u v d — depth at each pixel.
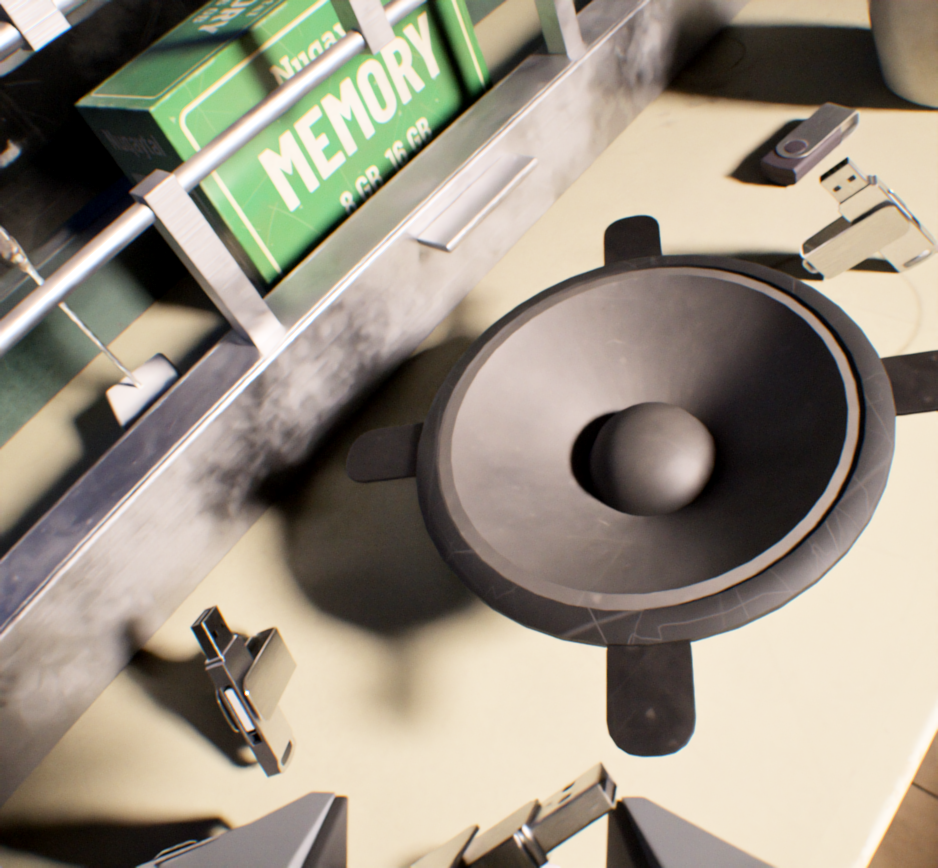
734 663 0.214
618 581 0.191
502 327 0.252
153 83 0.299
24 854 0.241
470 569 0.199
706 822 0.191
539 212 0.360
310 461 0.308
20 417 0.393
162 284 0.428
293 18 0.316
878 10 0.315
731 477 0.216
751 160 0.347
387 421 0.314
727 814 0.191
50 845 0.240
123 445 0.271
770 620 0.218
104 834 0.237
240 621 0.274
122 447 0.271
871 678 0.200
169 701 0.262
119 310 0.414
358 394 0.315
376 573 0.270
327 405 0.305
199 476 0.271
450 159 0.322
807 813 0.185
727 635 0.220
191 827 0.231
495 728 0.223
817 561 0.174
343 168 0.363
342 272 0.295
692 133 0.373
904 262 0.276
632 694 0.171
